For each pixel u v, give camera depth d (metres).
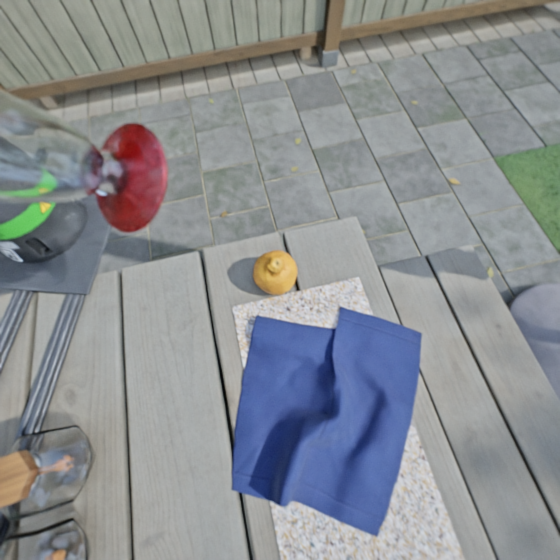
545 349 1.092
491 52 1.857
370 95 1.743
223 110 1.732
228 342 0.472
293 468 0.365
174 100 1.782
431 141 1.591
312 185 1.504
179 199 1.501
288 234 0.543
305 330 0.463
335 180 1.510
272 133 1.647
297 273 0.513
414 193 1.465
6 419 0.439
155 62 1.627
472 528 0.373
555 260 1.311
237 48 1.659
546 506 0.630
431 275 0.823
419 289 0.809
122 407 0.443
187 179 1.546
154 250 1.391
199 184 1.530
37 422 0.422
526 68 1.790
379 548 0.367
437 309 0.787
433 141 1.590
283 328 0.461
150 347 0.473
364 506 0.378
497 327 0.764
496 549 0.597
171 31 1.521
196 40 1.584
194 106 1.754
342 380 0.416
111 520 0.388
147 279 0.518
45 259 0.503
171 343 0.474
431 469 0.398
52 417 0.438
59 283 0.491
